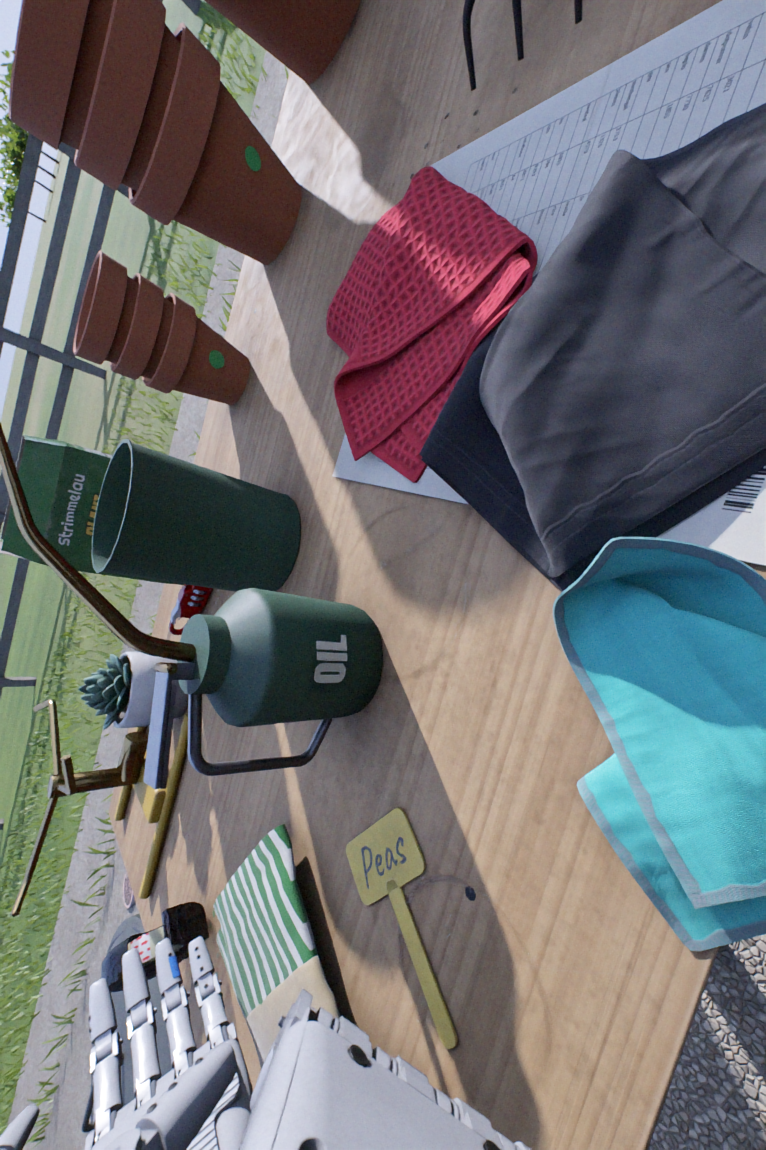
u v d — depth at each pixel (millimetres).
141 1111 227
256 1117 95
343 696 268
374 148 394
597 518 181
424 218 287
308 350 425
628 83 222
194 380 485
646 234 185
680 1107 705
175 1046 260
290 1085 99
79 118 373
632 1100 161
